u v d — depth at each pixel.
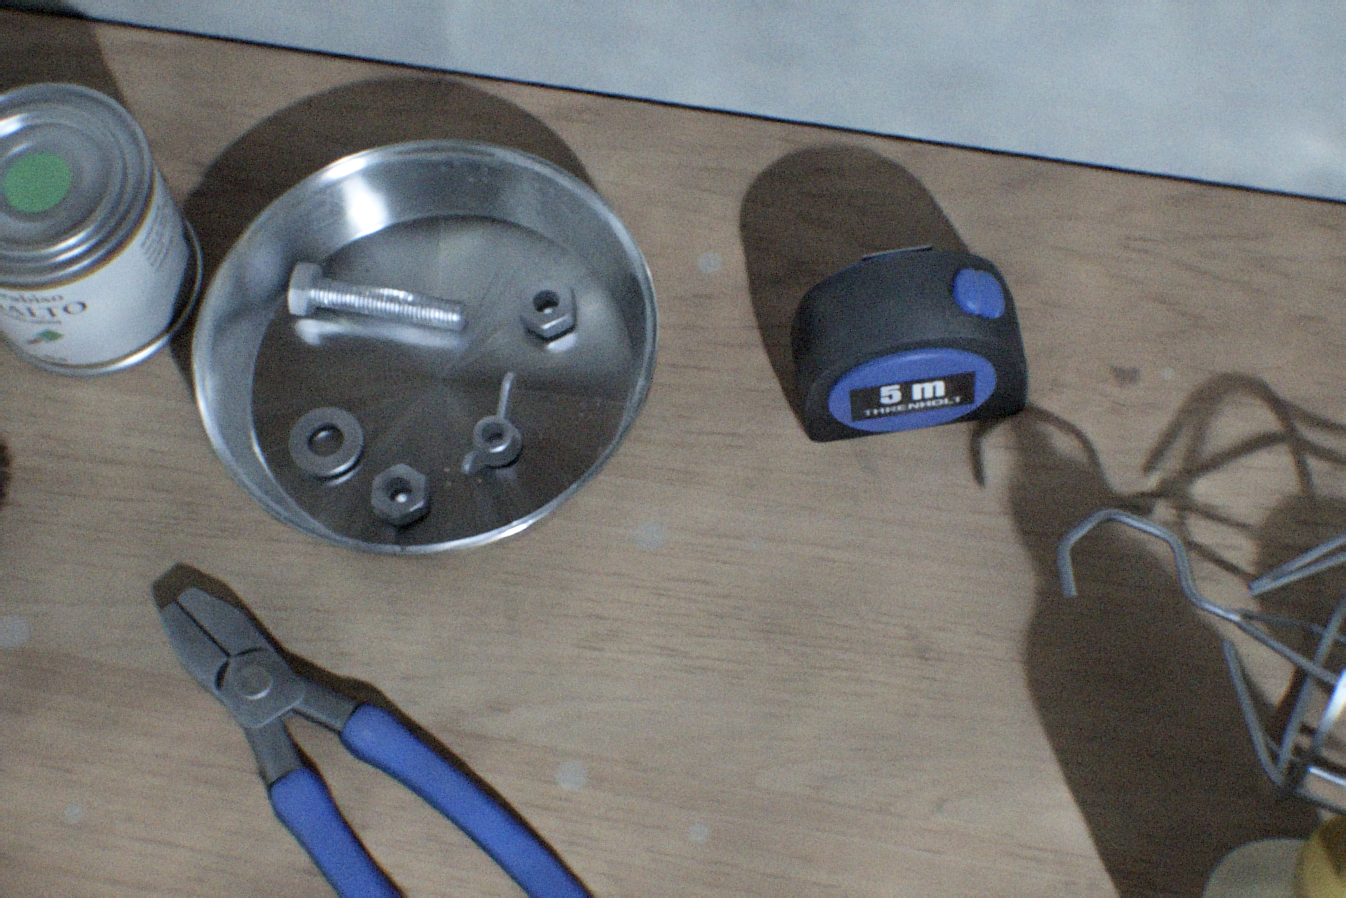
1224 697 0.830
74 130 0.876
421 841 0.835
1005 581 0.853
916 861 0.818
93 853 0.843
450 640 0.862
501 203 0.907
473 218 0.913
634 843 0.828
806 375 0.843
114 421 0.907
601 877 0.825
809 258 0.908
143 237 0.869
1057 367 0.883
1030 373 0.883
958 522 0.863
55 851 0.845
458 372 0.889
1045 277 0.897
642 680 0.850
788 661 0.848
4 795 0.854
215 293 0.878
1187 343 0.882
